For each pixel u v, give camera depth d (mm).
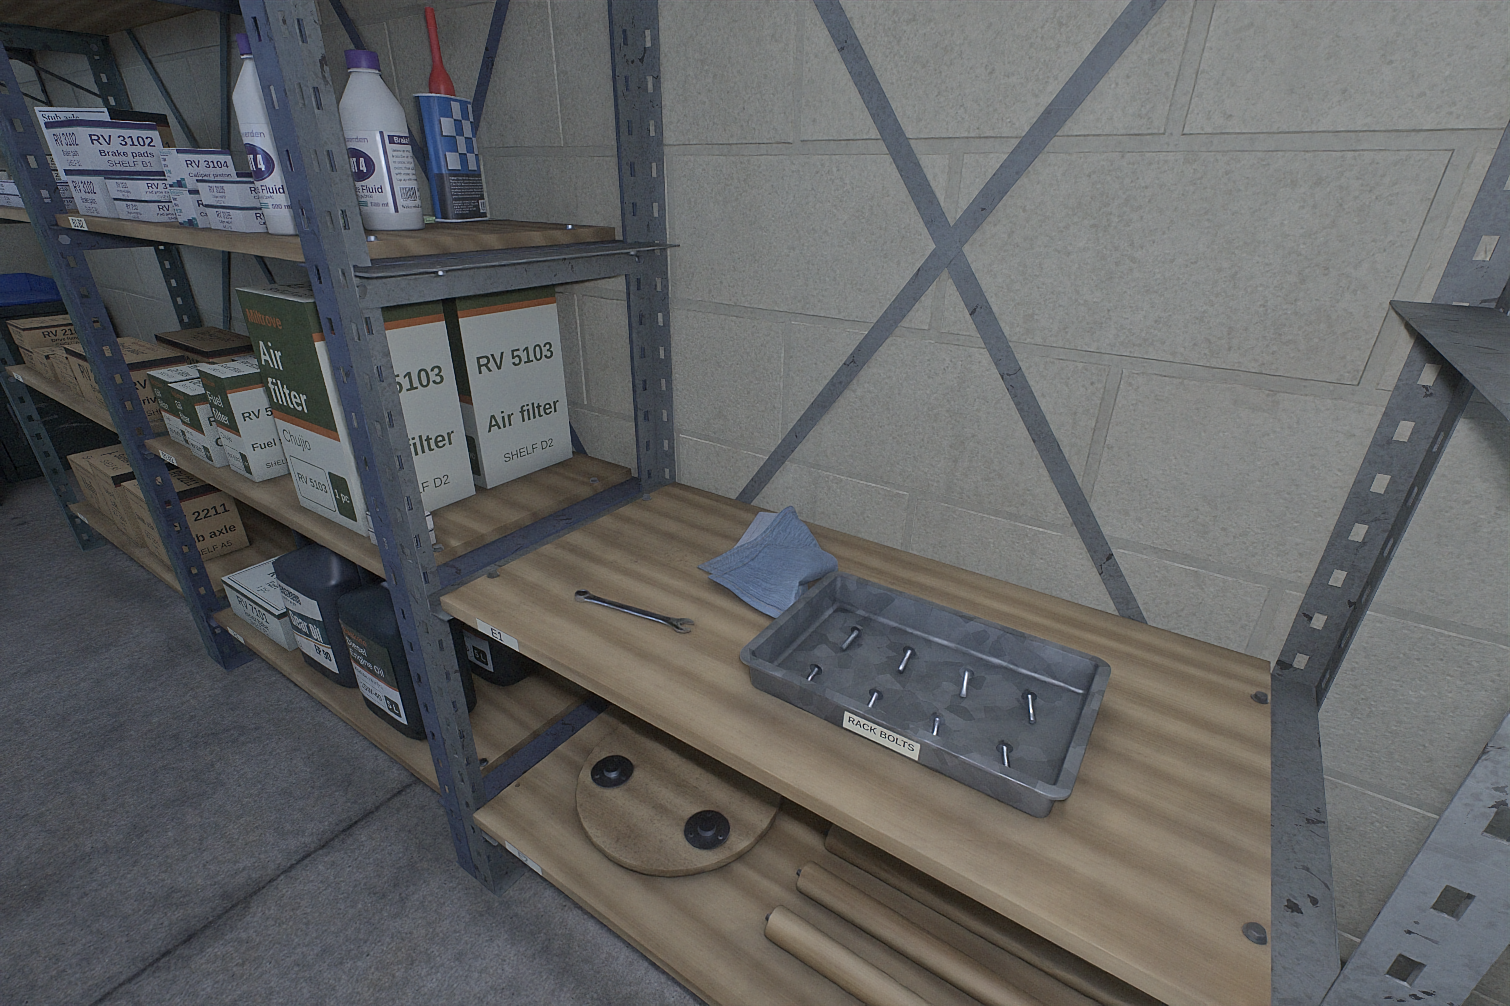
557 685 1239
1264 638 730
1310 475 655
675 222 960
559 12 946
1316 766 612
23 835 1106
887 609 762
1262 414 659
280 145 632
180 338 1503
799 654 713
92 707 1371
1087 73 635
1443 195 545
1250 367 652
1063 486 782
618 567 872
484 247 842
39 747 1274
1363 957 342
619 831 893
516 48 1010
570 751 1043
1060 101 654
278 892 1024
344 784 1207
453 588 856
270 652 1313
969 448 836
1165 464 721
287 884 1036
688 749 1021
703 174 908
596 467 1171
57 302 2318
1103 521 777
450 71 1101
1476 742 657
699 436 1082
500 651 1196
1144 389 707
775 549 863
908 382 850
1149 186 646
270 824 1131
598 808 925
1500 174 518
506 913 1000
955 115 716
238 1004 886
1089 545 789
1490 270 538
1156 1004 709
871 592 767
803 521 997
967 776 556
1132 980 441
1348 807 740
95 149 996
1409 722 681
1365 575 653
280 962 934
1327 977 449
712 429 1057
